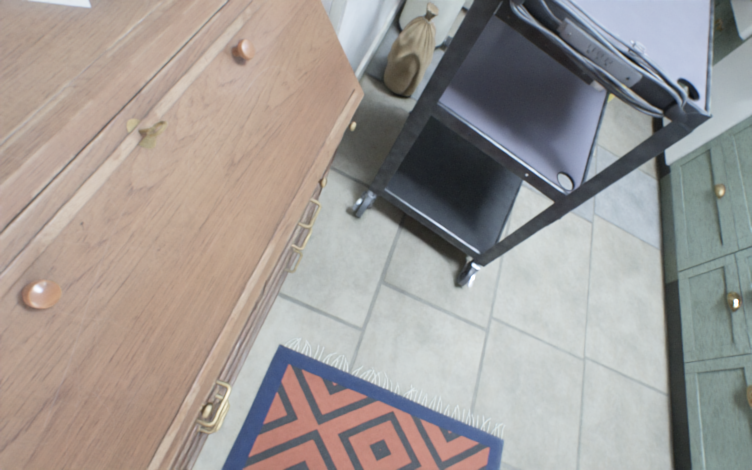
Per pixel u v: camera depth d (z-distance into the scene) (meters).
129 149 0.446
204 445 1.178
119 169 0.441
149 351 0.483
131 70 0.446
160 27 0.478
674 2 1.048
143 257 0.471
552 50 0.927
